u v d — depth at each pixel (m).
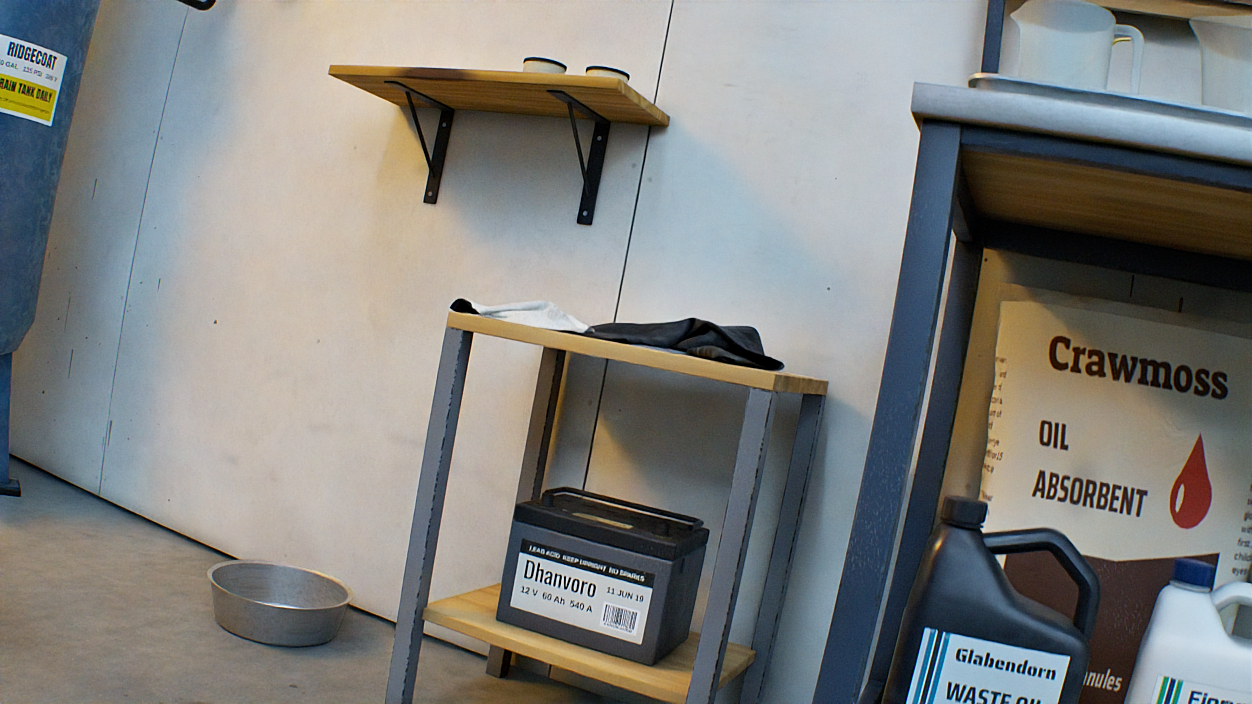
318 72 1.994
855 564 0.926
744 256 1.599
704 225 1.630
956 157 0.918
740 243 1.603
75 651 1.329
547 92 1.553
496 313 1.408
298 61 2.021
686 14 1.672
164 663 1.384
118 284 2.202
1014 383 1.246
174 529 2.067
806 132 1.573
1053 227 1.331
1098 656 1.125
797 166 1.575
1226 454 1.111
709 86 1.645
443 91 1.696
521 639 1.349
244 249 2.036
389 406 1.851
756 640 1.488
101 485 2.180
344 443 1.888
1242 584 0.859
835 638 0.927
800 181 1.571
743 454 1.216
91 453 2.203
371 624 1.805
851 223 1.533
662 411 1.634
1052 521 1.176
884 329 1.499
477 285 1.794
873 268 1.513
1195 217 1.055
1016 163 1.024
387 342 1.864
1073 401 1.205
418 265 1.849
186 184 2.129
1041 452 1.201
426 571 1.398
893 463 0.920
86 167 2.295
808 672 1.499
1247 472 1.096
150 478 2.109
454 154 1.838
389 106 1.909
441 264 1.829
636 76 1.701
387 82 1.680
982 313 1.440
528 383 1.737
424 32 1.892
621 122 1.700
